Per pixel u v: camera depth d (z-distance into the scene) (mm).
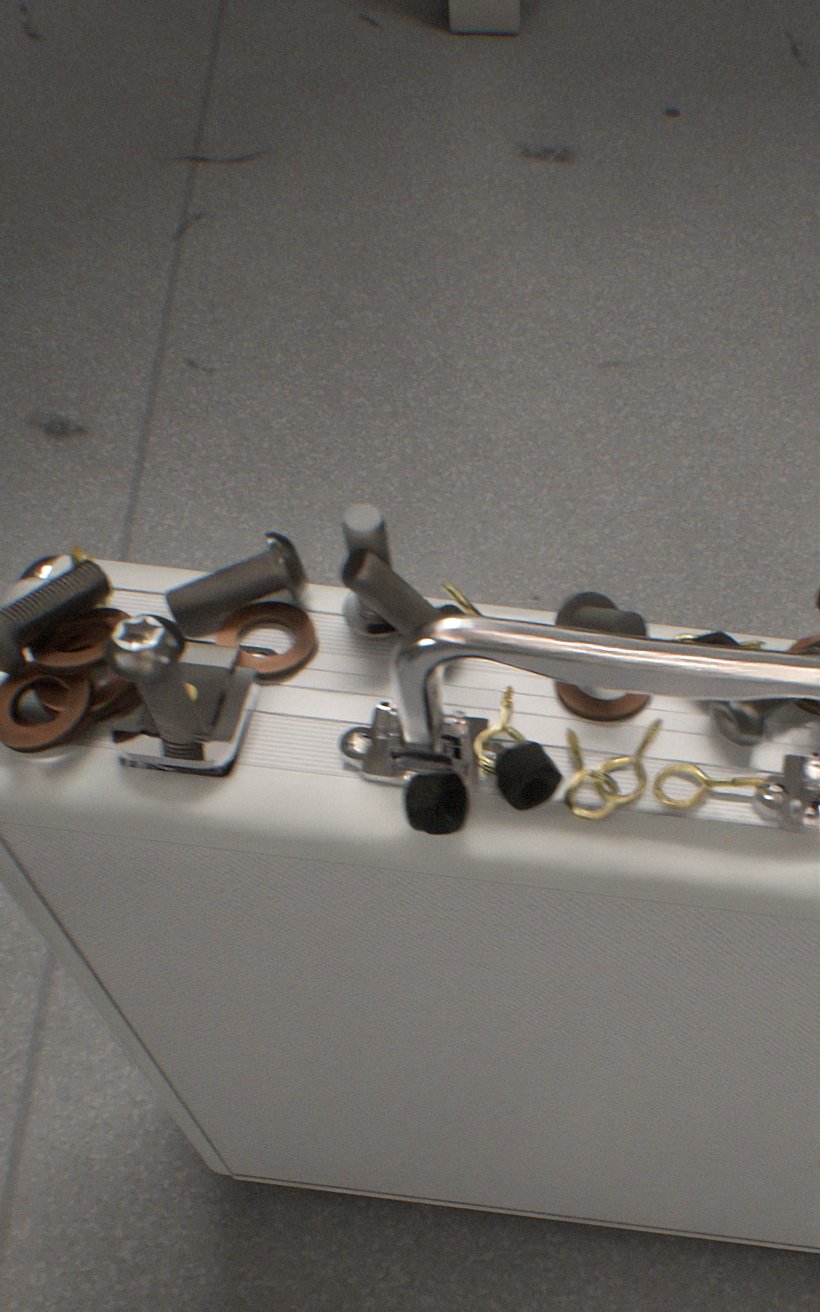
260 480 921
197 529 896
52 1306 640
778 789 342
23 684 340
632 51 1211
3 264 1025
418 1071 490
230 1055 499
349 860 351
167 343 987
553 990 411
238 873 367
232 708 344
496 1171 592
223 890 377
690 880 342
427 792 324
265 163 1103
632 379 988
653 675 301
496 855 343
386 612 342
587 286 1040
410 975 414
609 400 976
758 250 1072
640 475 938
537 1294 652
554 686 362
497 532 905
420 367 986
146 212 1064
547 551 899
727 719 352
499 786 335
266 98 1150
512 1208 645
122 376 968
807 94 1187
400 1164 600
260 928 397
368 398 967
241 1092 536
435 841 342
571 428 960
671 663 299
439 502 917
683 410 974
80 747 346
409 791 327
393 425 954
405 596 341
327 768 347
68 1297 642
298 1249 658
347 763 347
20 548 881
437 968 407
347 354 989
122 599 373
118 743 335
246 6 1222
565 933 376
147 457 928
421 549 895
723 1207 600
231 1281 649
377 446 942
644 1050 446
